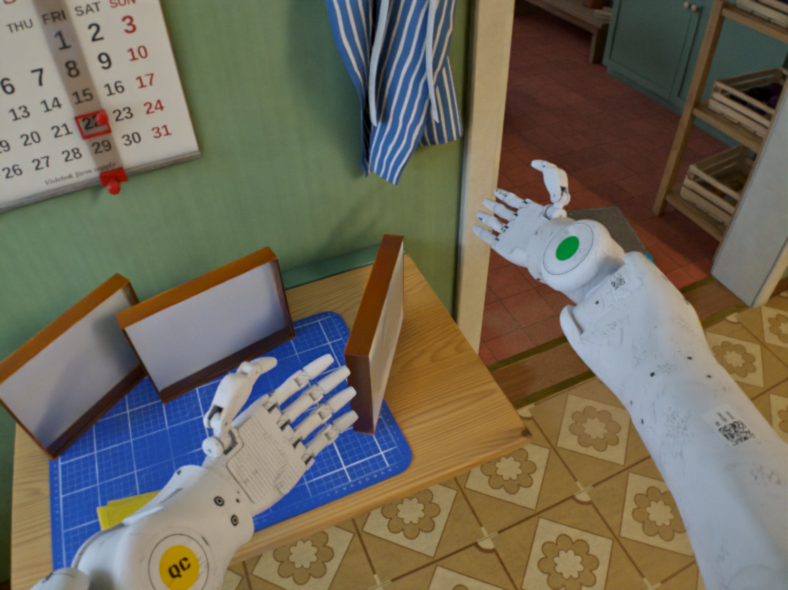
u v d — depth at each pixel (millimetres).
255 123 754
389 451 683
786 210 1665
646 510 1394
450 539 1368
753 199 1776
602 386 1697
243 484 429
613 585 1258
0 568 1153
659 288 435
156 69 648
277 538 607
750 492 279
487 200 778
